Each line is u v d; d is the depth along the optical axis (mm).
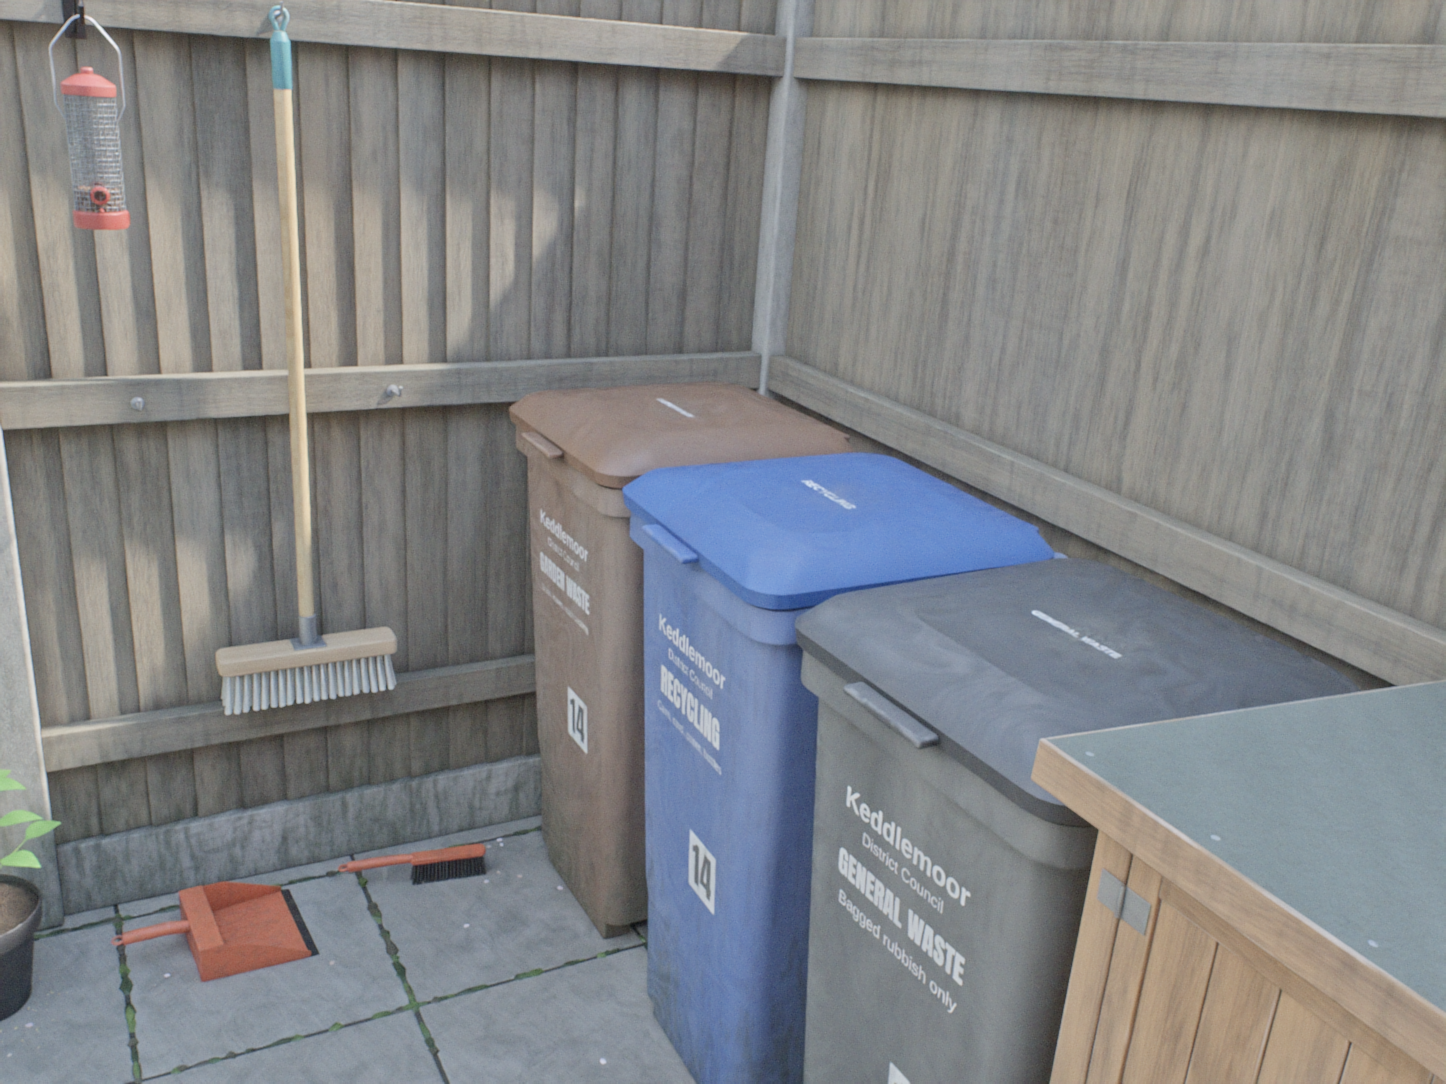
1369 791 1094
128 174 2120
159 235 2167
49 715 2346
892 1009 1528
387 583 2573
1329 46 1513
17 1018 2207
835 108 2506
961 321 2239
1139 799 1024
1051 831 1221
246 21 2086
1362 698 1302
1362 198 1542
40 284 2116
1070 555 2046
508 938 2497
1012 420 2147
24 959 2198
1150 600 1596
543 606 2494
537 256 2488
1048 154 2007
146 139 2110
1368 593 1585
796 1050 2024
